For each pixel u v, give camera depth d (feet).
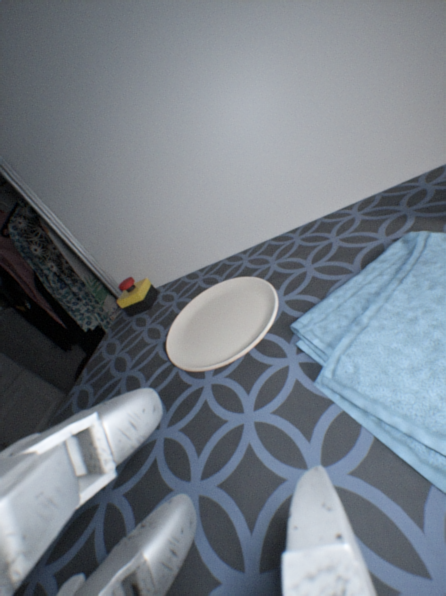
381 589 0.485
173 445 0.943
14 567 0.192
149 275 2.172
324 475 0.236
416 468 0.572
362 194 1.663
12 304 3.723
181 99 1.416
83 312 3.627
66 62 1.351
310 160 1.561
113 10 1.222
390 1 1.150
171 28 1.247
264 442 0.795
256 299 1.349
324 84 1.339
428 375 0.635
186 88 1.385
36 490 0.222
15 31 1.289
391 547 0.518
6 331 4.844
